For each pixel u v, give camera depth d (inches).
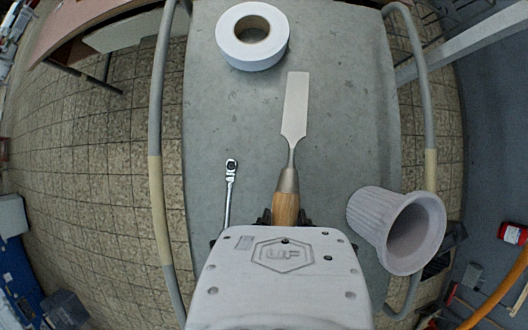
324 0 16.75
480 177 47.56
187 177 16.07
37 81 44.30
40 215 45.29
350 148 16.92
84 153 48.13
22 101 42.48
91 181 48.38
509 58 24.83
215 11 16.09
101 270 48.30
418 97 54.82
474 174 50.71
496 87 36.06
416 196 9.88
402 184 54.47
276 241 5.09
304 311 2.71
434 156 13.35
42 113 45.59
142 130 49.67
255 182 16.43
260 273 3.73
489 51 34.42
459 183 56.38
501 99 34.74
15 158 42.11
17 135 42.39
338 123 16.84
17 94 40.73
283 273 3.78
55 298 30.82
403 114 54.39
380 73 17.11
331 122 16.80
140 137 49.64
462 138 56.40
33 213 44.49
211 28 16.09
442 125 55.57
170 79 50.09
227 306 2.81
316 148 16.73
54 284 44.33
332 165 16.82
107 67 40.31
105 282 48.32
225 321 2.31
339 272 3.75
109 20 21.65
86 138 48.16
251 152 16.40
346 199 16.92
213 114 16.19
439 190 55.60
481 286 33.55
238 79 16.29
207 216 16.19
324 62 16.75
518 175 28.38
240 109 16.32
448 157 55.82
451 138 55.92
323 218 16.80
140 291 49.42
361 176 17.00
